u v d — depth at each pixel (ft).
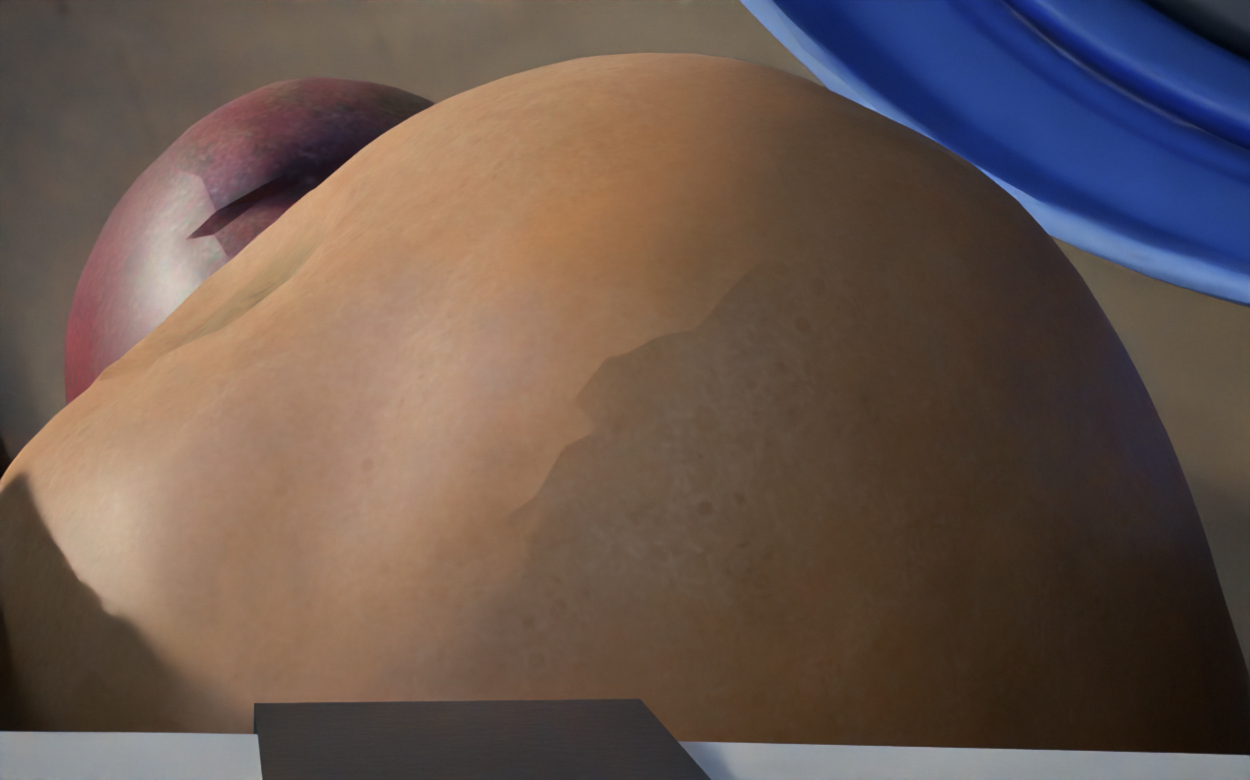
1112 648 0.497
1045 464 0.495
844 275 0.492
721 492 0.465
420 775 0.296
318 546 0.478
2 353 1.222
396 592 0.469
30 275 1.210
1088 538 0.497
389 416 0.486
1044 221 0.859
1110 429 0.515
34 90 1.197
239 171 0.918
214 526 0.485
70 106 1.189
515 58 1.083
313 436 0.489
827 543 0.467
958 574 0.476
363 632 0.469
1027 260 0.526
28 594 0.506
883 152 0.525
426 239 0.508
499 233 0.501
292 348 0.502
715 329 0.477
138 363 0.555
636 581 0.462
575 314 0.480
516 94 0.540
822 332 0.482
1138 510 0.513
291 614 0.475
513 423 0.473
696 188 0.501
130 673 0.482
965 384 0.490
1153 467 0.526
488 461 0.472
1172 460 0.546
